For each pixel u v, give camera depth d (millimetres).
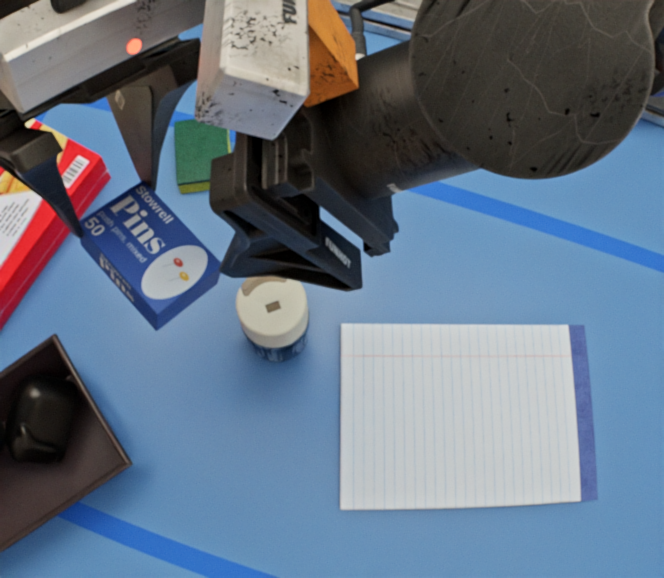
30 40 167
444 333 567
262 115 156
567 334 568
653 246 607
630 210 620
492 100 130
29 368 500
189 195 616
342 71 187
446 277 591
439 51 131
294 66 149
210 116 155
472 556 506
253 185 197
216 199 198
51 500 514
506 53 125
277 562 504
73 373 484
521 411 543
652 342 572
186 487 523
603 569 500
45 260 583
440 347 562
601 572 500
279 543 509
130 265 326
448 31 129
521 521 516
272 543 509
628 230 612
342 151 216
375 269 593
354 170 220
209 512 516
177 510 516
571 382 552
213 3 162
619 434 542
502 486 521
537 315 580
